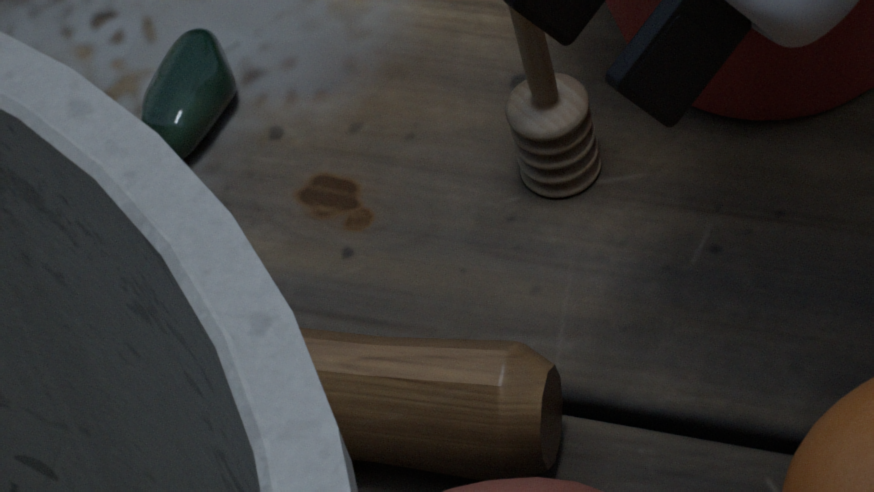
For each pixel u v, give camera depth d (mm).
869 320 565
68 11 674
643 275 584
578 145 593
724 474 547
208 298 294
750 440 558
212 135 635
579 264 590
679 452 552
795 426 552
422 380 533
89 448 393
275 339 289
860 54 584
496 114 623
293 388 284
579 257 591
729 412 557
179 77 628
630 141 610
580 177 601
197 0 666
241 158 630
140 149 311
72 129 315
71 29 670
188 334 312
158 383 348
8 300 368
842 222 583
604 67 626
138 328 338
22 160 327
